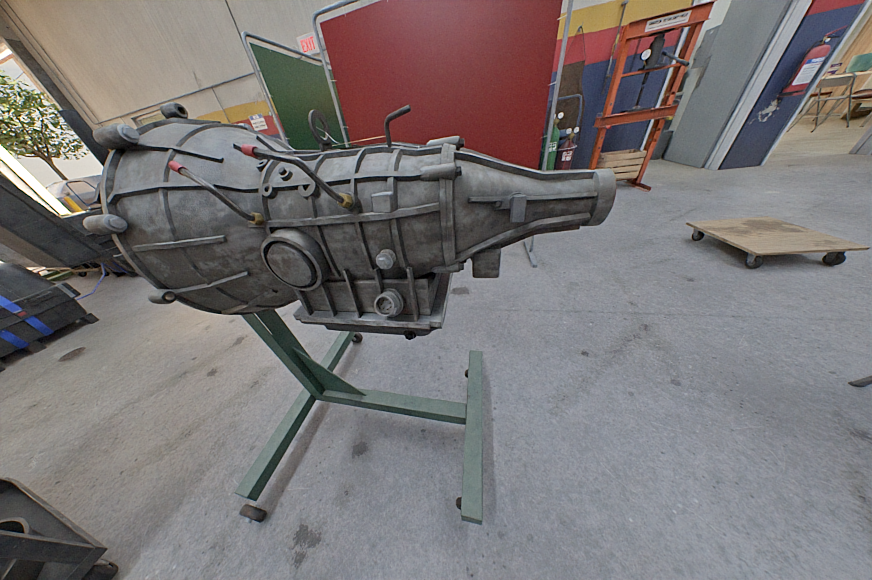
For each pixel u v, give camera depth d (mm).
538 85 1400
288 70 1845
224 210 375
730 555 612
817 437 775
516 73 1391
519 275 1811
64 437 1226
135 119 4674
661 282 1503
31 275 1920
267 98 1664
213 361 1535
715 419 859
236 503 871
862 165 2533
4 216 2196
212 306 484
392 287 412
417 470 870
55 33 3980
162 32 3618
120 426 1229
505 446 890
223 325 1867
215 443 1074
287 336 858
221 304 481
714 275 1482
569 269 1775
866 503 648
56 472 1076
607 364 1099
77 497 973
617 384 1016
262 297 480
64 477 1051
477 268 419
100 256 2745
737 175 2857
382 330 502
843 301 1184
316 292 467
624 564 625
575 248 2017
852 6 2221
